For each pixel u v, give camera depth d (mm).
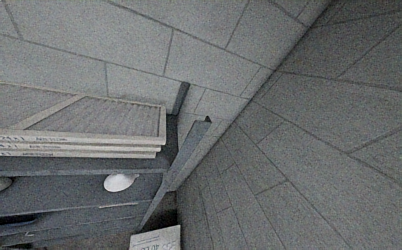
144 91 523
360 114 291
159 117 475
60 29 345
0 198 374
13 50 359
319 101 373
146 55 428
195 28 397
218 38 429
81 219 592
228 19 395
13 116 276
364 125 282
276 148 465
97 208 646
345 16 362
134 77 474
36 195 404
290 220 371
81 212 614
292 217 368
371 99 281
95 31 360
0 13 306
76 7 321
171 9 355
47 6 311
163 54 435
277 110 499
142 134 357
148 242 895
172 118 592
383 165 247
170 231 998
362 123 285
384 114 260
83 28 351
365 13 324
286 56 519
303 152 381
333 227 289
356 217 263
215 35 420
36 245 857
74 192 442
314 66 409
